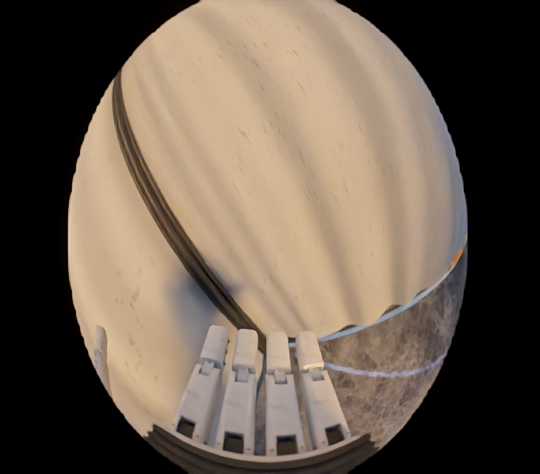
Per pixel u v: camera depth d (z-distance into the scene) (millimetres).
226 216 321
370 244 273
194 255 350
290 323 450
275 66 168
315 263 328
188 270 351
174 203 339
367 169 226
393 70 110
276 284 374
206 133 239
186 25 116
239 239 341
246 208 292
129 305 230
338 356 370
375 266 293
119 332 182
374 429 153
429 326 213
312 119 198
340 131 204
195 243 382
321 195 251
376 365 284
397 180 204
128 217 259
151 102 222
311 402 63
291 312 418
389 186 221
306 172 244
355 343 363
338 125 201
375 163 217
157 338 266
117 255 230
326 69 167
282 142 235
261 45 152
